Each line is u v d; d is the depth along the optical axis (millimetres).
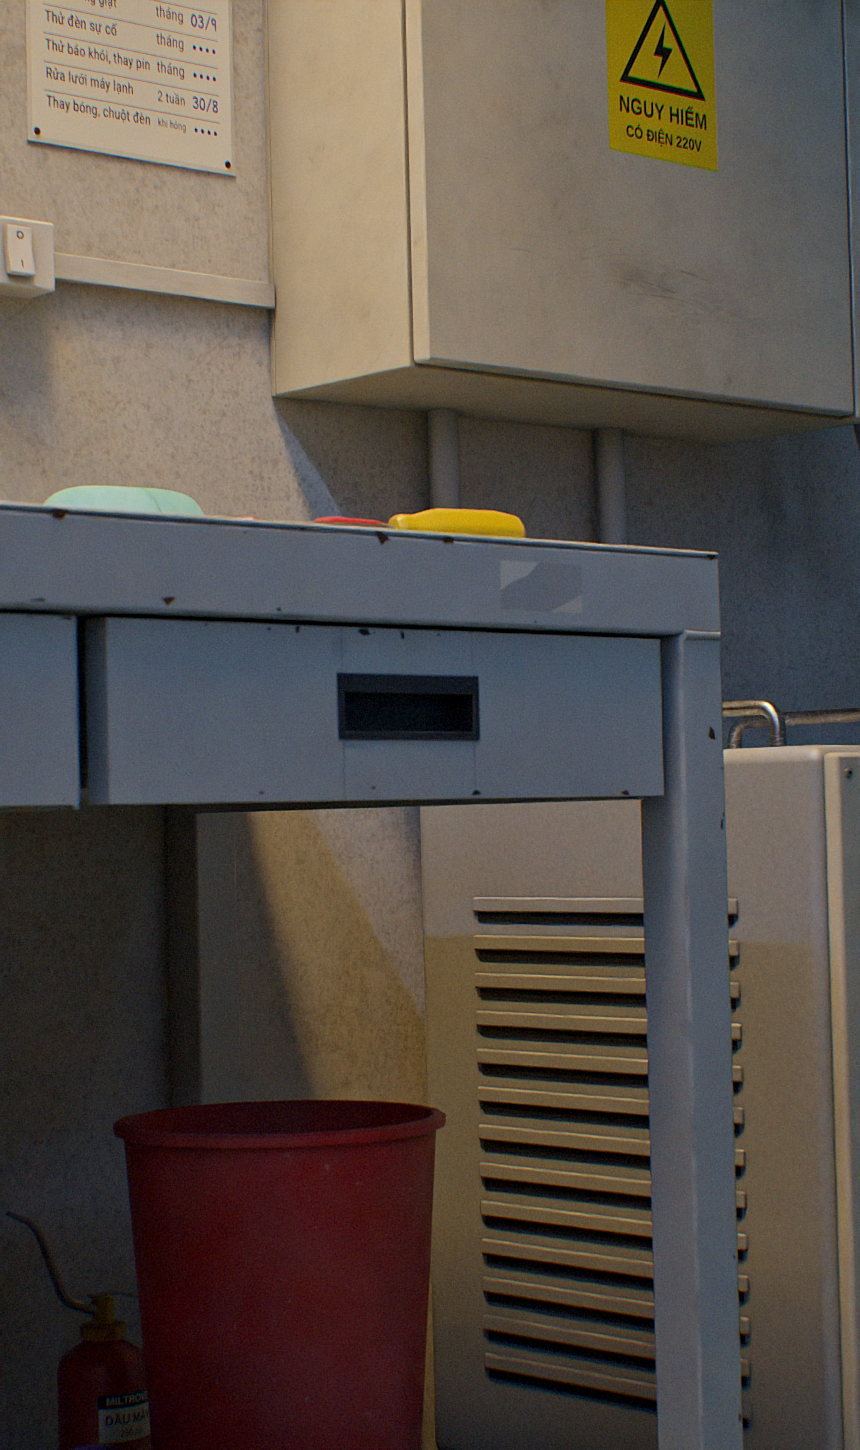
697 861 1714
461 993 2181
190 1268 1718
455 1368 2184
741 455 2587
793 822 1922
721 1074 1721
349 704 1561
